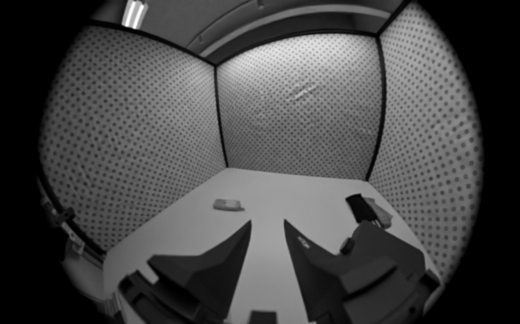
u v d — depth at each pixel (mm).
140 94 178
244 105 554
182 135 417
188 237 223
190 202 394
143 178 243
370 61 172
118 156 147
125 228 136
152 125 262
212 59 1029
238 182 574
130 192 186
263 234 254
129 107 155
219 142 708
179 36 464
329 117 397
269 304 80
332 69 287
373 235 116
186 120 424
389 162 237
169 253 154
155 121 271
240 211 355
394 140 204
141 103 194
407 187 132
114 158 133
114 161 134
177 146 398
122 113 137
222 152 752
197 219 302
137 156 218
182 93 359
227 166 799
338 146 430
